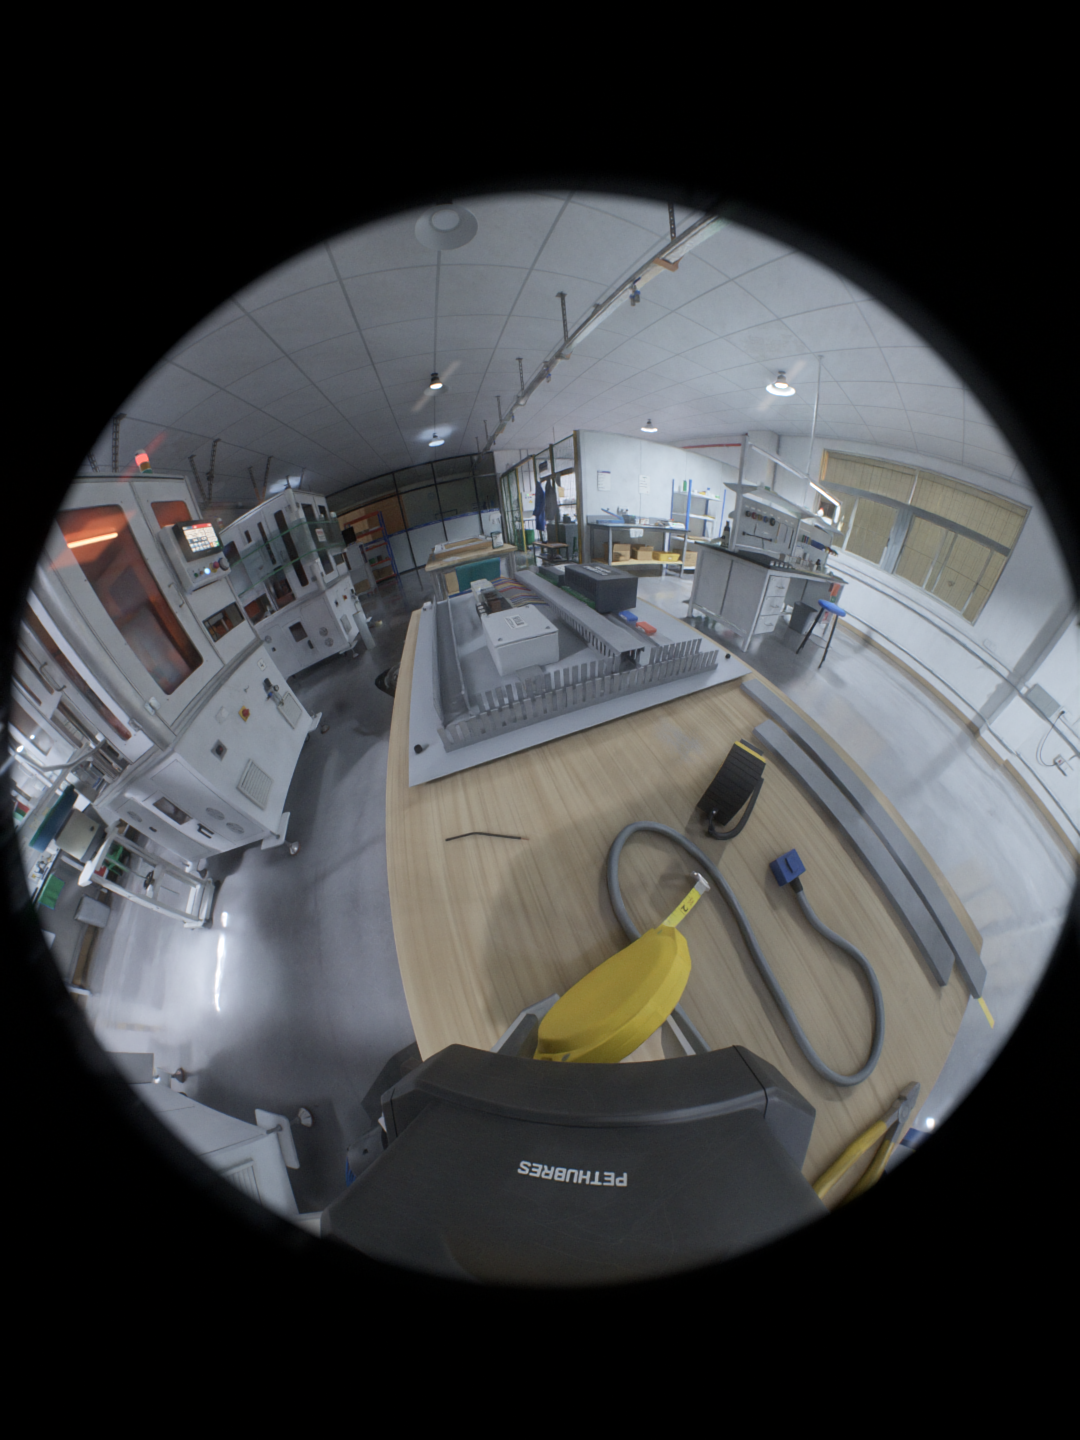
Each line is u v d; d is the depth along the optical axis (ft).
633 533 9.265
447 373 3.917
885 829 0.543
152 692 1.036
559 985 0.499
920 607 4.436
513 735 1.018
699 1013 0.398
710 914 0.572
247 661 2.960
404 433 7.927
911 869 0.403
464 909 0.643
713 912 0.574
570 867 0.717
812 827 0.669
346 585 7.991
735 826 0.735
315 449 5.461
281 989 1.677
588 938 0.578
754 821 0.733
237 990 1.383
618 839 0.735
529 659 1.272
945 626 3.525
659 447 7.905
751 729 1.008
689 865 0.678
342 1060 1.269
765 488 3.690
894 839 0.504
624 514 10.303
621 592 1.644
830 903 0.484
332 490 12.149
